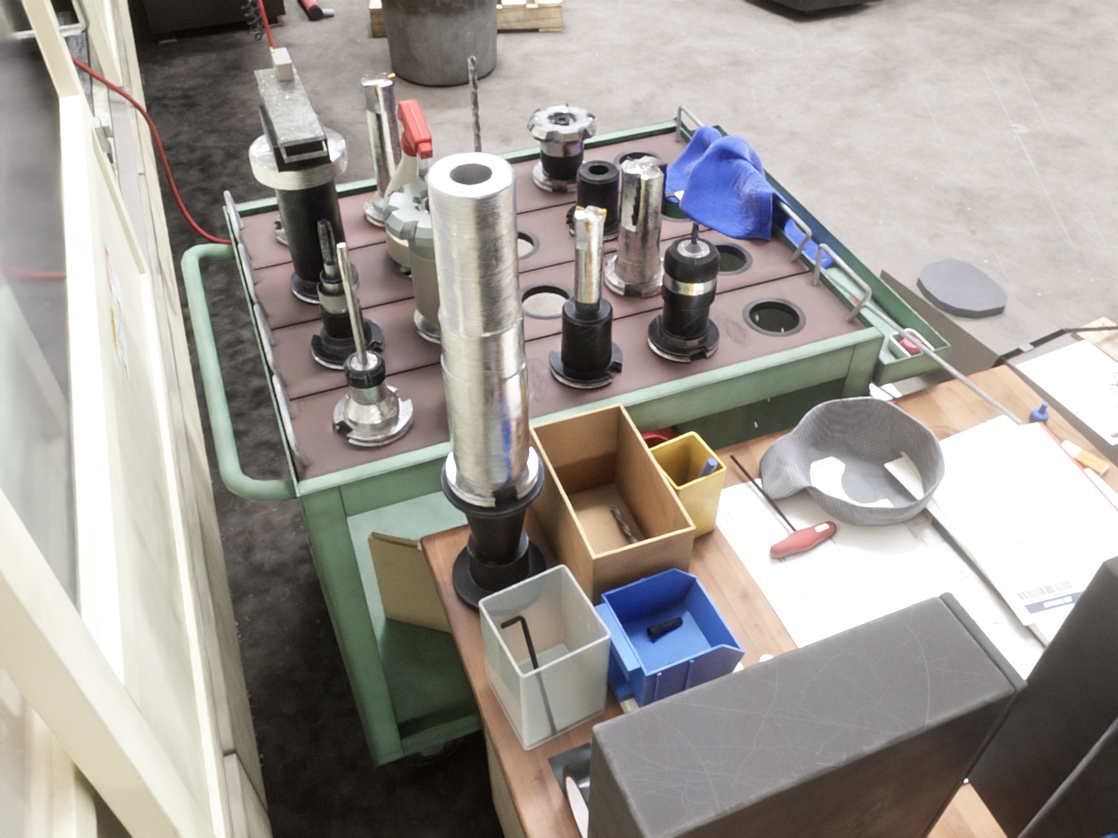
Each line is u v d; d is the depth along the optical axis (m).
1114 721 0.680
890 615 0.740
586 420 1.172
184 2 3.930
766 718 0.679
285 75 1.249
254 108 3.604
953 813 0.963
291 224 1.301
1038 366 2.224
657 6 4.282
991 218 3.069
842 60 3.889
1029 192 3.179
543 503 1.175
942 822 0.957
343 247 1.025
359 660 1.372
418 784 1.752
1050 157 3.340
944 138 3.436
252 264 1.451
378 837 1.684
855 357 1.323
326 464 1.159
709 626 1.070
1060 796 0.750
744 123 3.517
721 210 1.532
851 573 1.167
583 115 1.557
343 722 1.838
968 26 4.123
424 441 1.186
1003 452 1.280
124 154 2.391
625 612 1.075
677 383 1.246
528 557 1.136
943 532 1.203
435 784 1.751
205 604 1.460
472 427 0.934
